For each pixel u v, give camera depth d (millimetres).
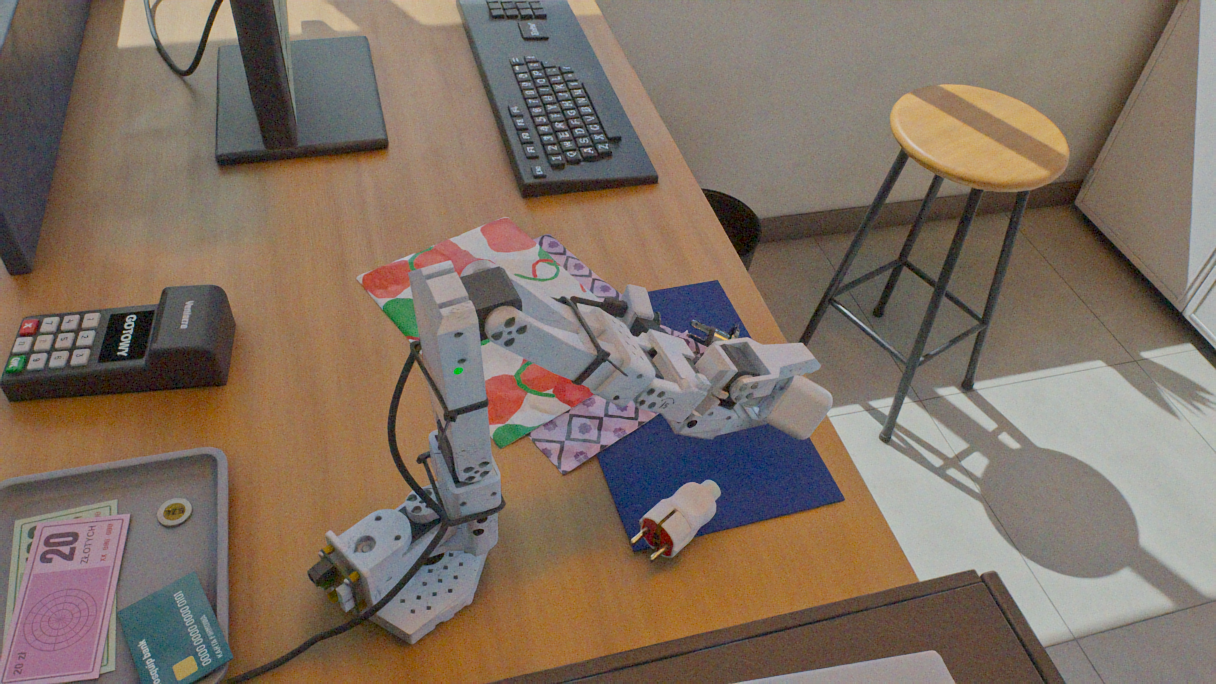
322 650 621
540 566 677
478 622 643
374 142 1009
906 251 2107
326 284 866
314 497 704
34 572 637
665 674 517
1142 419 2124
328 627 633
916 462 1990
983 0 2109
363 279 872
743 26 1988
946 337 2267
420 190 975
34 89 928
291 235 911
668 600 666
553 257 914
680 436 768
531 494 720
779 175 2322
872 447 2010
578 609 656
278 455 728
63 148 982
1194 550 1881
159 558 655
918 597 564
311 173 982
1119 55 2344
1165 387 2202
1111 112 2485
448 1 1272
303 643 612
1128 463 2030
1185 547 1885
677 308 874
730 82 2083
